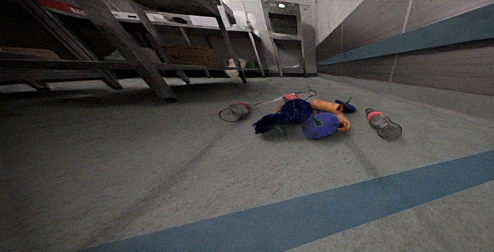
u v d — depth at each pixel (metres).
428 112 0.474
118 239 0.113
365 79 0.972
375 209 0.140
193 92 0.807
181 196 0.151
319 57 2.440
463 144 0.268
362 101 0.630
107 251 0.105
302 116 0.344
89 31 1.818
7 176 0.176
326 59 1.890
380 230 0.122
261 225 0.124
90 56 0.779
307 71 2.917
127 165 0.198
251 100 0.620
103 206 0.139
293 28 2.370
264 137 0.285
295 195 0.154
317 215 0.133
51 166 0.194
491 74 0.346
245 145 0.254
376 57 0.802
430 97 0.515
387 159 0.219
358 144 0.263
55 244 0.109
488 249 0.109
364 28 0.874
